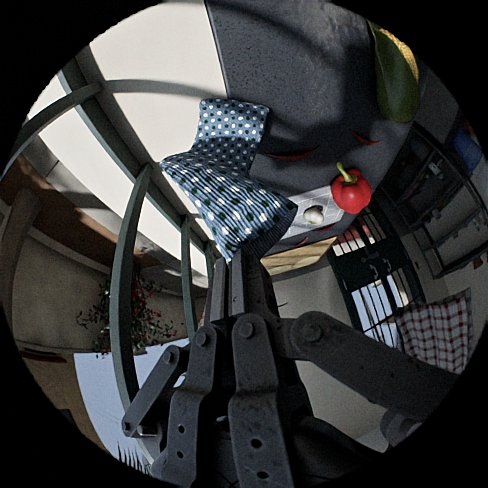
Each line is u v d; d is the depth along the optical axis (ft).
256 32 0.189
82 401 4.226
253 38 0.208
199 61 0.254
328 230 1.540
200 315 17.259
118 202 0.629
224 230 0.230
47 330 2.414
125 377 0.184
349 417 2.030
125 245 0.330
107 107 0.265
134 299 6.442
